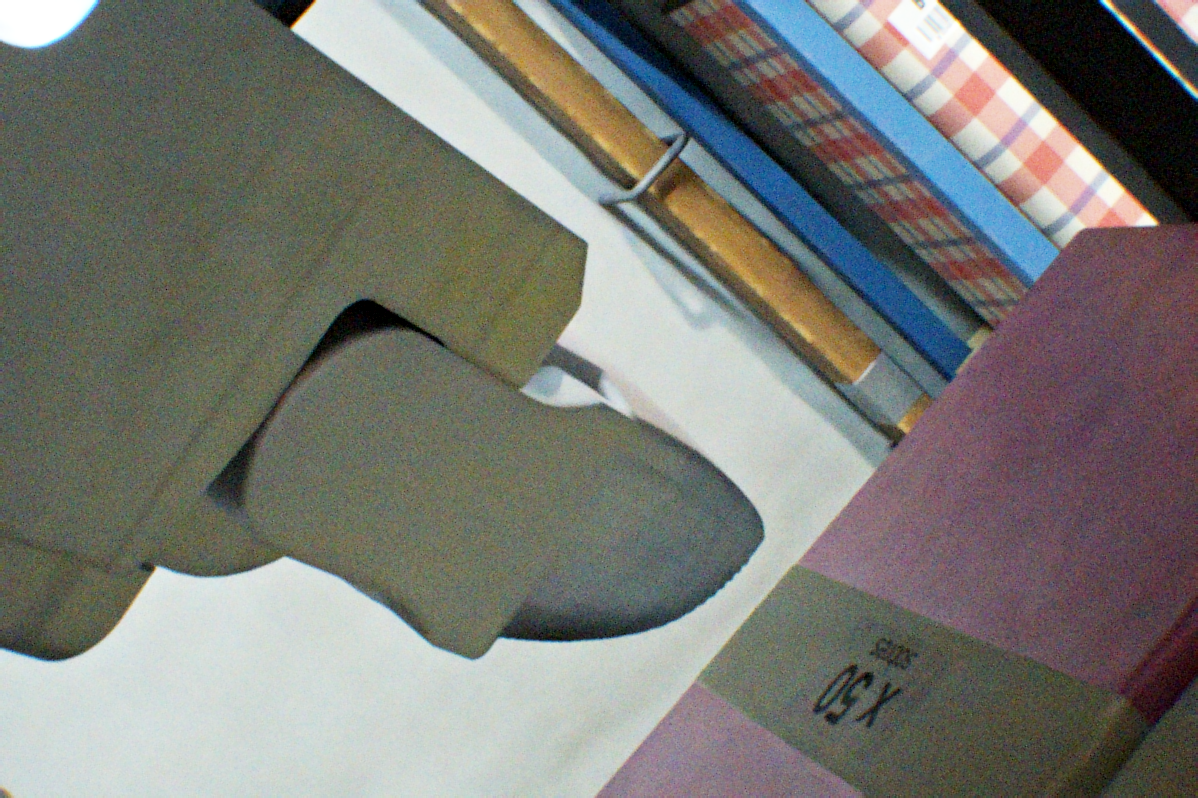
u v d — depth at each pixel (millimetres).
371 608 2265
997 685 665
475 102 2268
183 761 2233
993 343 882
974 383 867
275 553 111
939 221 2119
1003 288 2144
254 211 92
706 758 808
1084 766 600
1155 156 900
